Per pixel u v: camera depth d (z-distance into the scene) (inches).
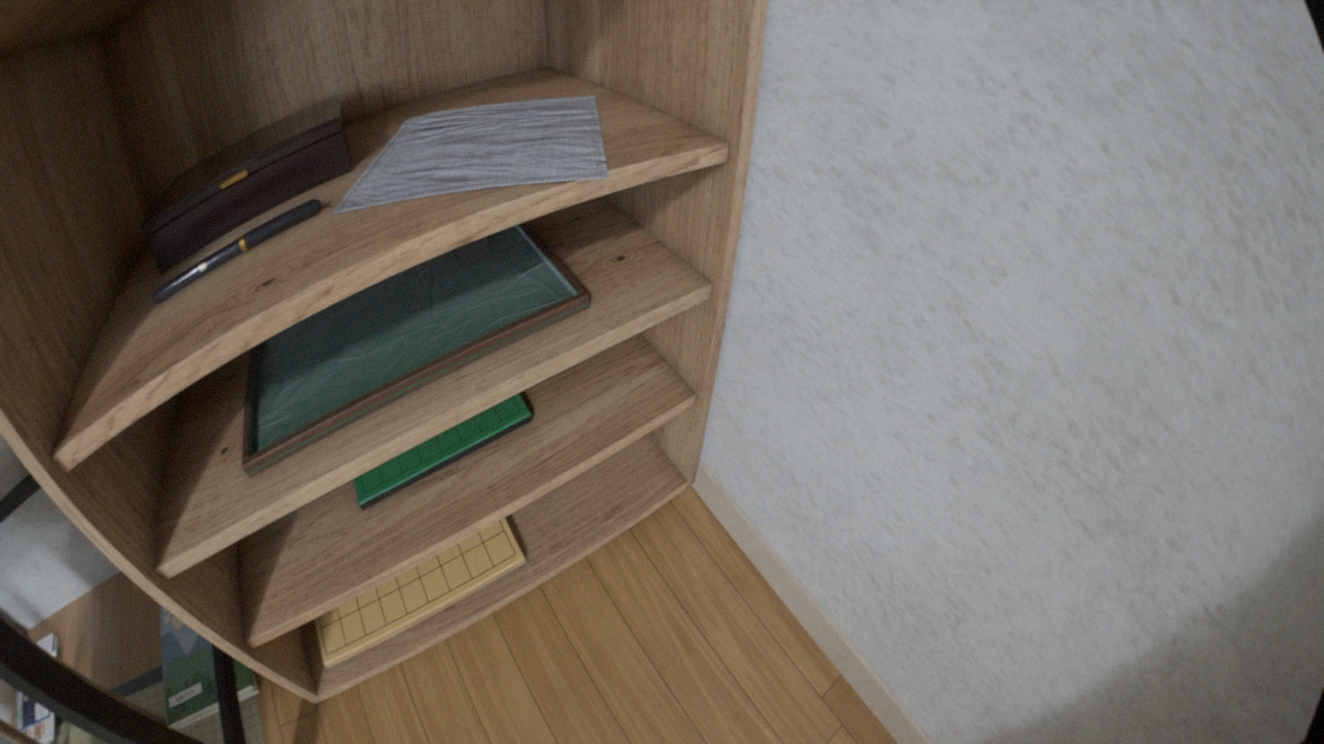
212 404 12.84
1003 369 9.25
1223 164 2.39
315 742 15.44
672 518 25.70
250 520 10.19
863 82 10.15
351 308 16.15
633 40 15.96
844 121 11.23
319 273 9.00
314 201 10.90
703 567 23.68
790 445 18.46
